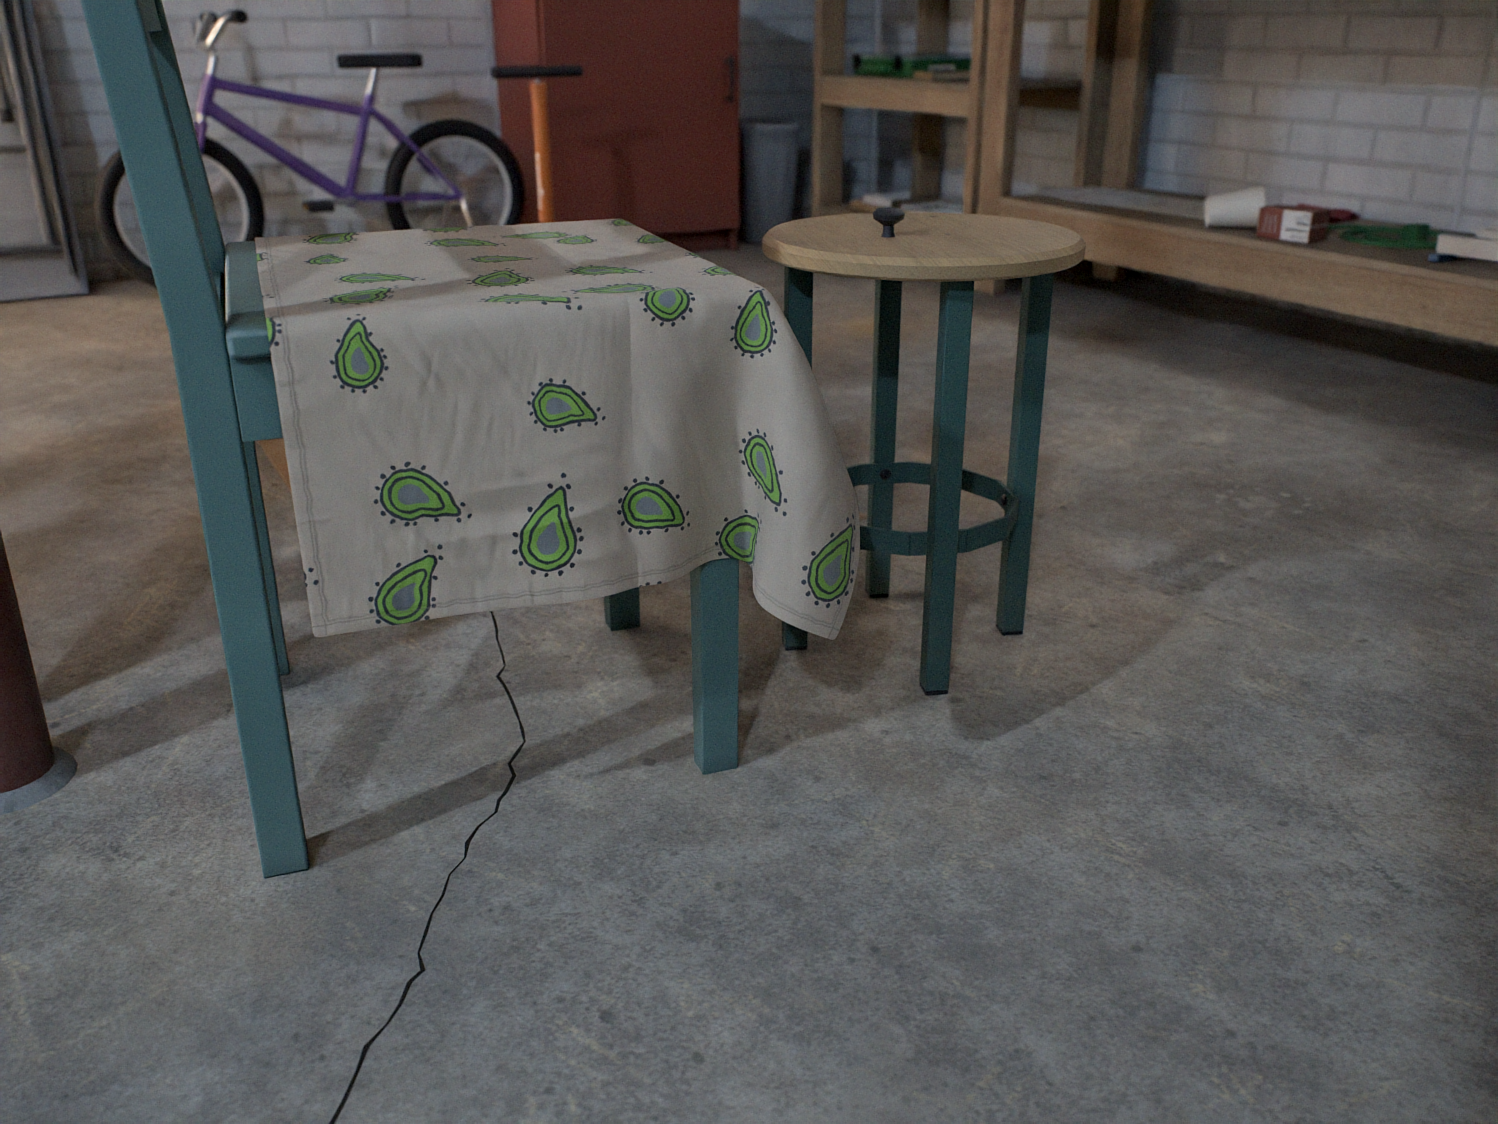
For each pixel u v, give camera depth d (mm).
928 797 1170
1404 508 1859
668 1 3601
